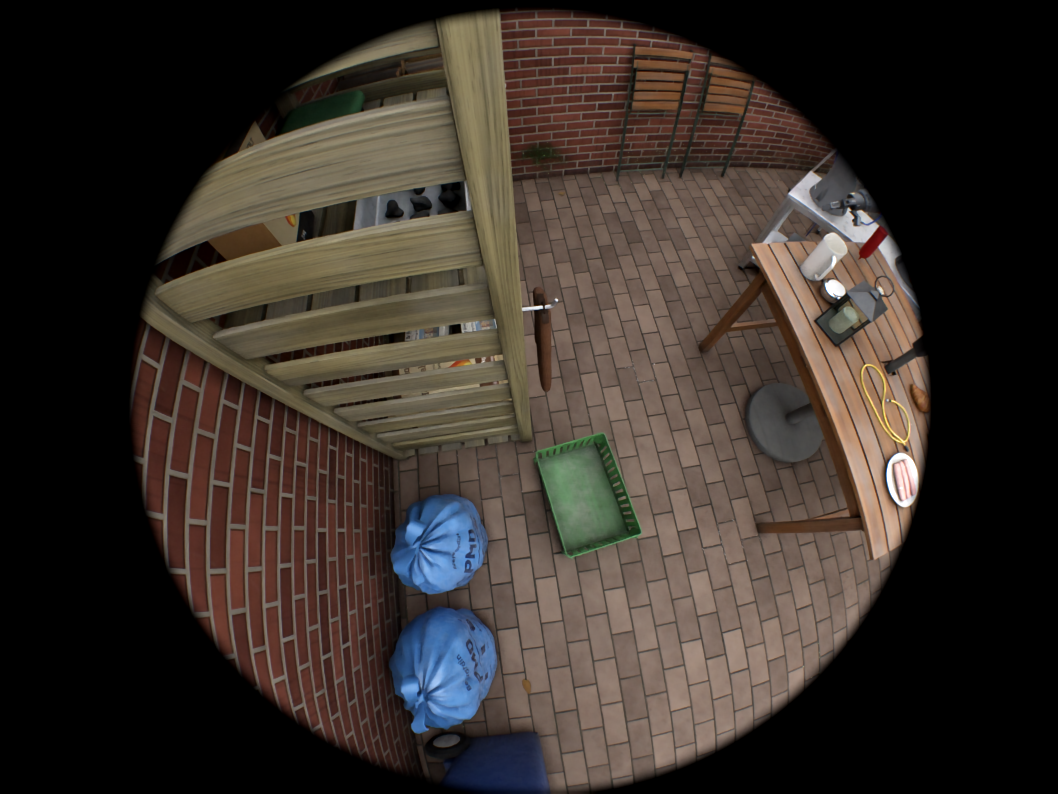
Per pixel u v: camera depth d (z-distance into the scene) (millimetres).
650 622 1520
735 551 1613
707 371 1953
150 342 556
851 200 1063
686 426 1841
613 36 1628
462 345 852
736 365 1959
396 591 1571
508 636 1518
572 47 1692
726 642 1470
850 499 1076
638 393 1914
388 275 591
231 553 703
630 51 1723
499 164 412
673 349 2003
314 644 914
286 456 979
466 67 300
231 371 747
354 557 1263
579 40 1651
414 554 1068
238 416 808
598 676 1446
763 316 2073
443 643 1133
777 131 2251
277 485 917
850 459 1025
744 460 1769
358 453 1449
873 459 1021
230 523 722
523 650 1496
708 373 1948
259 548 799
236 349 705
